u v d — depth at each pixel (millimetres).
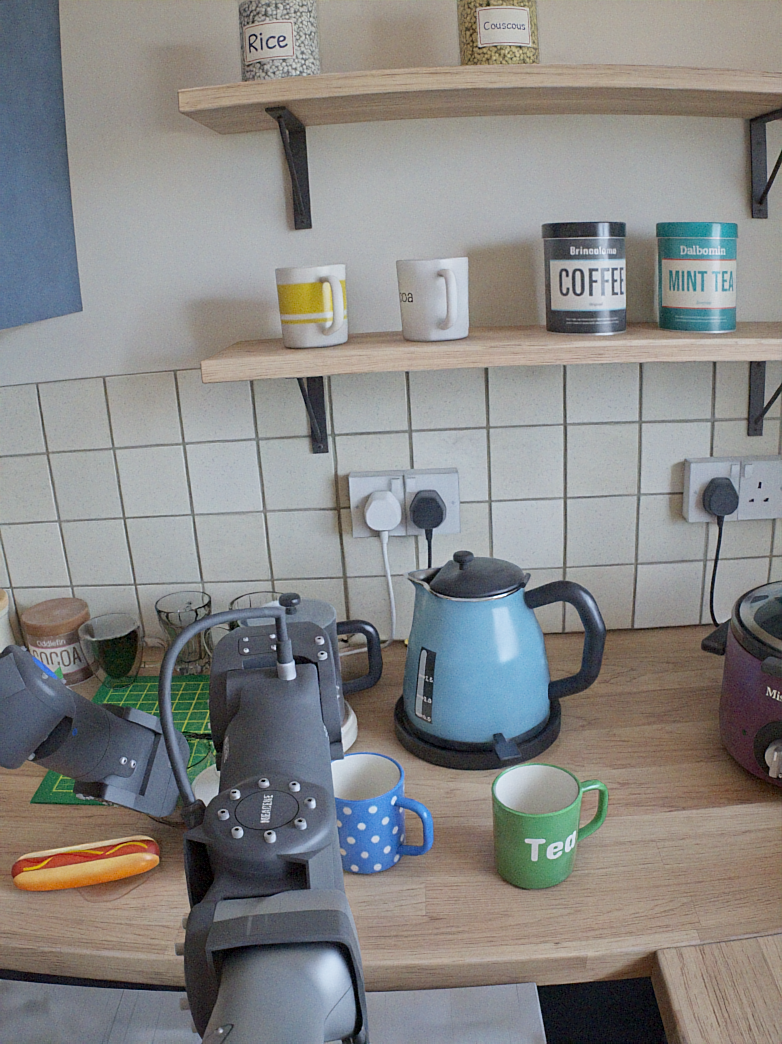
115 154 1025
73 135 1017
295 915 319
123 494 1167
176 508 1172
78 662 1135
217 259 1069
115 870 736
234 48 979
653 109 937
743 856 732
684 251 914
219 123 916
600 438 1124
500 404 1113
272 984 261
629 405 1109
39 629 1100
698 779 857
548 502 1155
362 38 973
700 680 1058
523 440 1128
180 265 1072
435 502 1100
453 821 828
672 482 1140
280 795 398
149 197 1044
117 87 996
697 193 1022
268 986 259
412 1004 627
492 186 1031
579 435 1123
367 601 1209
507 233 1050
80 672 1140
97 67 987
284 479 1155
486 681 895
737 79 789
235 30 972
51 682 559
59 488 1168
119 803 655
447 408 1118
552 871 713
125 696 1099
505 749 877
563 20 957
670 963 619
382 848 748
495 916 694
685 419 1115
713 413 1111
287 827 375
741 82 789
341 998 293
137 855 746
